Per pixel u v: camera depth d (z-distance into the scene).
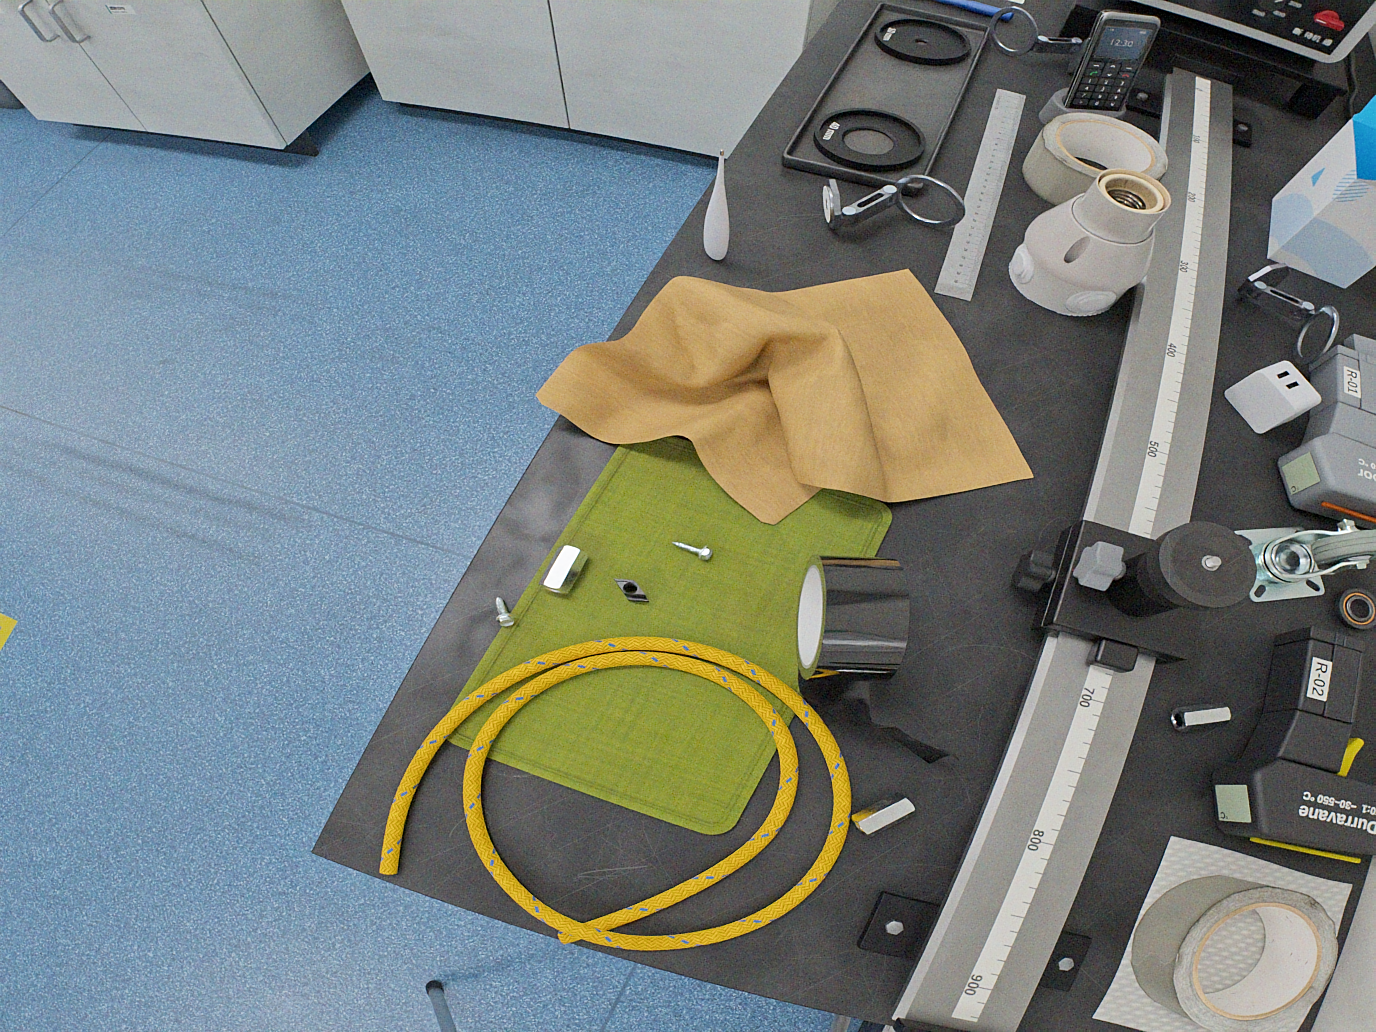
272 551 1.301
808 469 0.475
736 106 1.413
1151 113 0.654
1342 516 0.492
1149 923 0.395
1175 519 0.471
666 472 0.504
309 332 1.468
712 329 0.480
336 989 1.038
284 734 1.187
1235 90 0.687
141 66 1.334
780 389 0.490
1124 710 0.426
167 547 1.299
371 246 1.549
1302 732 0.411
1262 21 0.596
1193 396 0.505
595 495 0.497
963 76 0.664
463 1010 1.034
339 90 1.598
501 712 0.437
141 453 1.366
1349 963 0.385
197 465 1.359
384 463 1.365
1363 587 0.486
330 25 1.451
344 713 1.203
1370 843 0.377
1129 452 0.487
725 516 0.494
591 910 0.409
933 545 0.493
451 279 1.517
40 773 1.141
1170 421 0.497
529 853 0.420
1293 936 0.374
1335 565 0.449
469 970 1.059
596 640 0.458
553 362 1.447
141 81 1.387
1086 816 0.403
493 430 1.392
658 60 1.343
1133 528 0.467
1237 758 0.443
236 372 1.433
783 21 1.178
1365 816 0.384
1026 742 0.419
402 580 1.287
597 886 0.414
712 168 1.642
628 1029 1.031
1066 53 0.671
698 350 0.494
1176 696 0.458
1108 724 0.423
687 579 0.478
